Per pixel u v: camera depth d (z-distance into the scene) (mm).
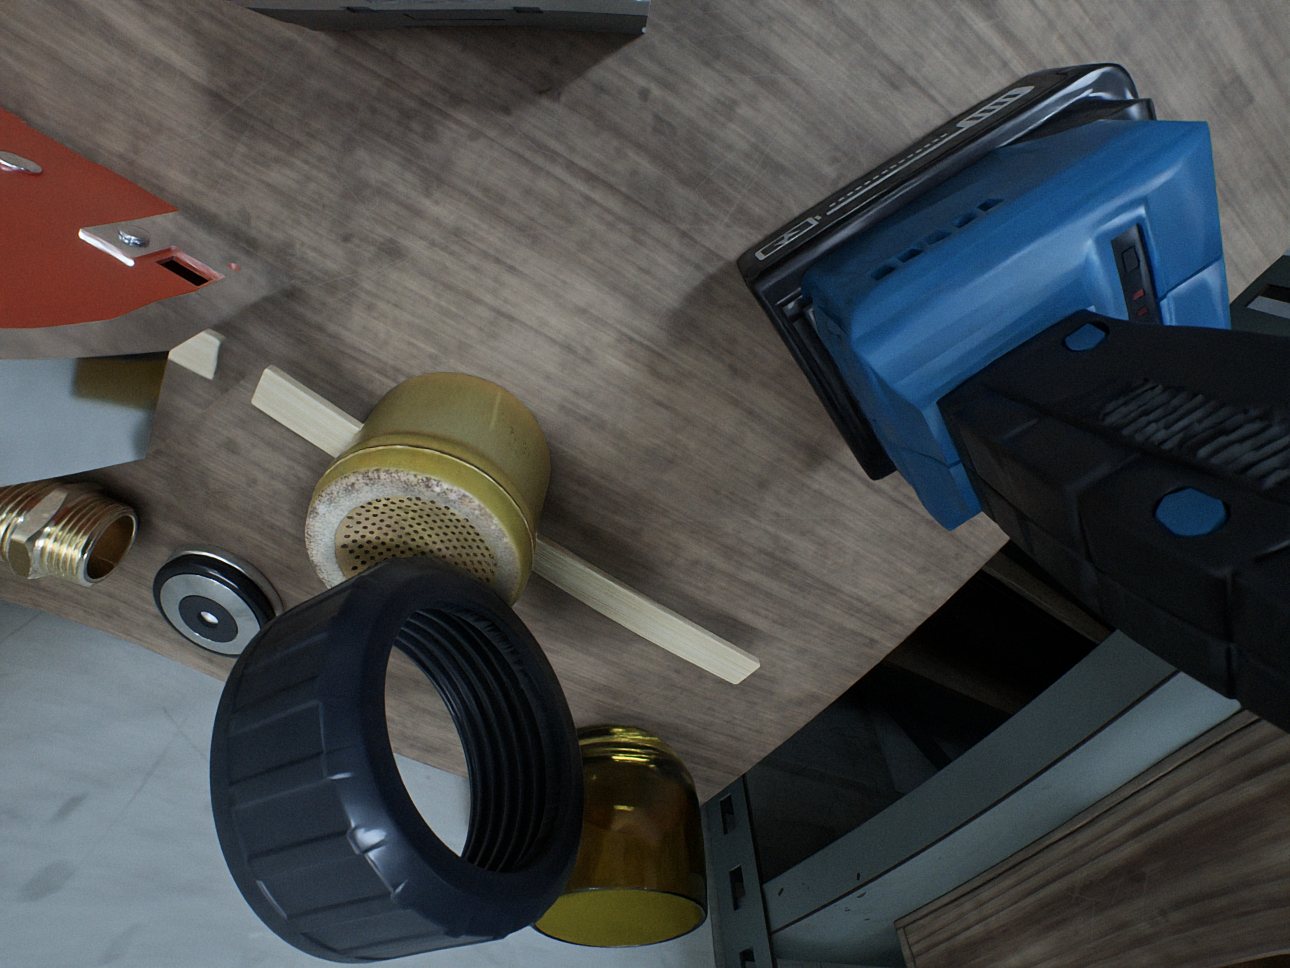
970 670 587
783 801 429
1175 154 97
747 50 144
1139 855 210
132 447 119
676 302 180
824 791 463
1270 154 160
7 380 88
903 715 608
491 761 162
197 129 142
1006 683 621
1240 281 182
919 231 125
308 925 92
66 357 94
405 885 88
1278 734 192
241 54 134
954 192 129
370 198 157
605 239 169
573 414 197
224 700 105
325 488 142
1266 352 69
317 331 176
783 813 419
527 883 111
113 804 202
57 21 128
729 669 231
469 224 164
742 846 334
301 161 149
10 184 118
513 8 111
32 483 177
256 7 106
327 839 87
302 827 89
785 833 404
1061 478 79
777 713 284
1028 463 85
